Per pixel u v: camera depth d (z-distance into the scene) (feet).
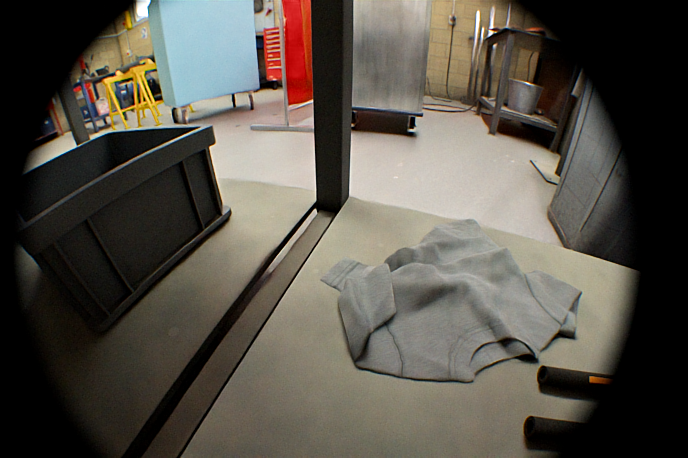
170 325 0.918
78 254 0.718
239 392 0.735
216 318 0.956
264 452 0.596
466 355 0.799
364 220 1.450
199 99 6.118
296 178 3.264
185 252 1.205
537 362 0.748
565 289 0.955
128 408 0.643
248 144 4.502
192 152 1.073
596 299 0.932
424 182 3.188
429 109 7.488
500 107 5.062
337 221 1.445
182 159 1.034
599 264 1.123
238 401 0.712
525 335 0.820
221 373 0.826
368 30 3.515
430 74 10.114
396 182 3.166
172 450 0.599
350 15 0.956
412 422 0.655
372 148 4.162
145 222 0.982
